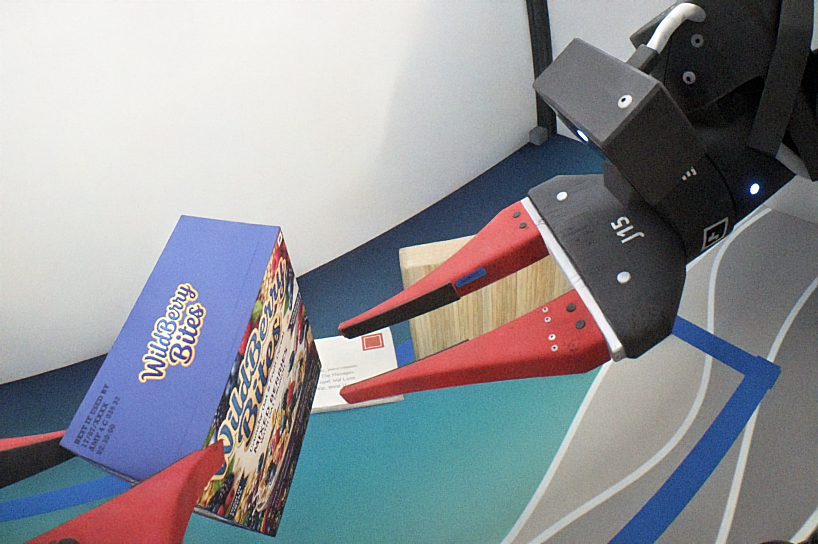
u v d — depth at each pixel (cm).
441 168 77.9
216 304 20.0
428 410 40.9
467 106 78.4
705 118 15.9
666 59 17.4
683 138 12.9
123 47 59.4
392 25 71.6
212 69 63.3
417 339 46.0
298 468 38.1
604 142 13.6
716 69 15.2
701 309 36.0
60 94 57.4
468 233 67.8
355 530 29.4
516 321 16.3
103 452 13.9
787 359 24.0
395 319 21.9
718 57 15.2
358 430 41.2
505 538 23.7
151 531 7.2
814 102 11.4
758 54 13.5
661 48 16.2
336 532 29.6
